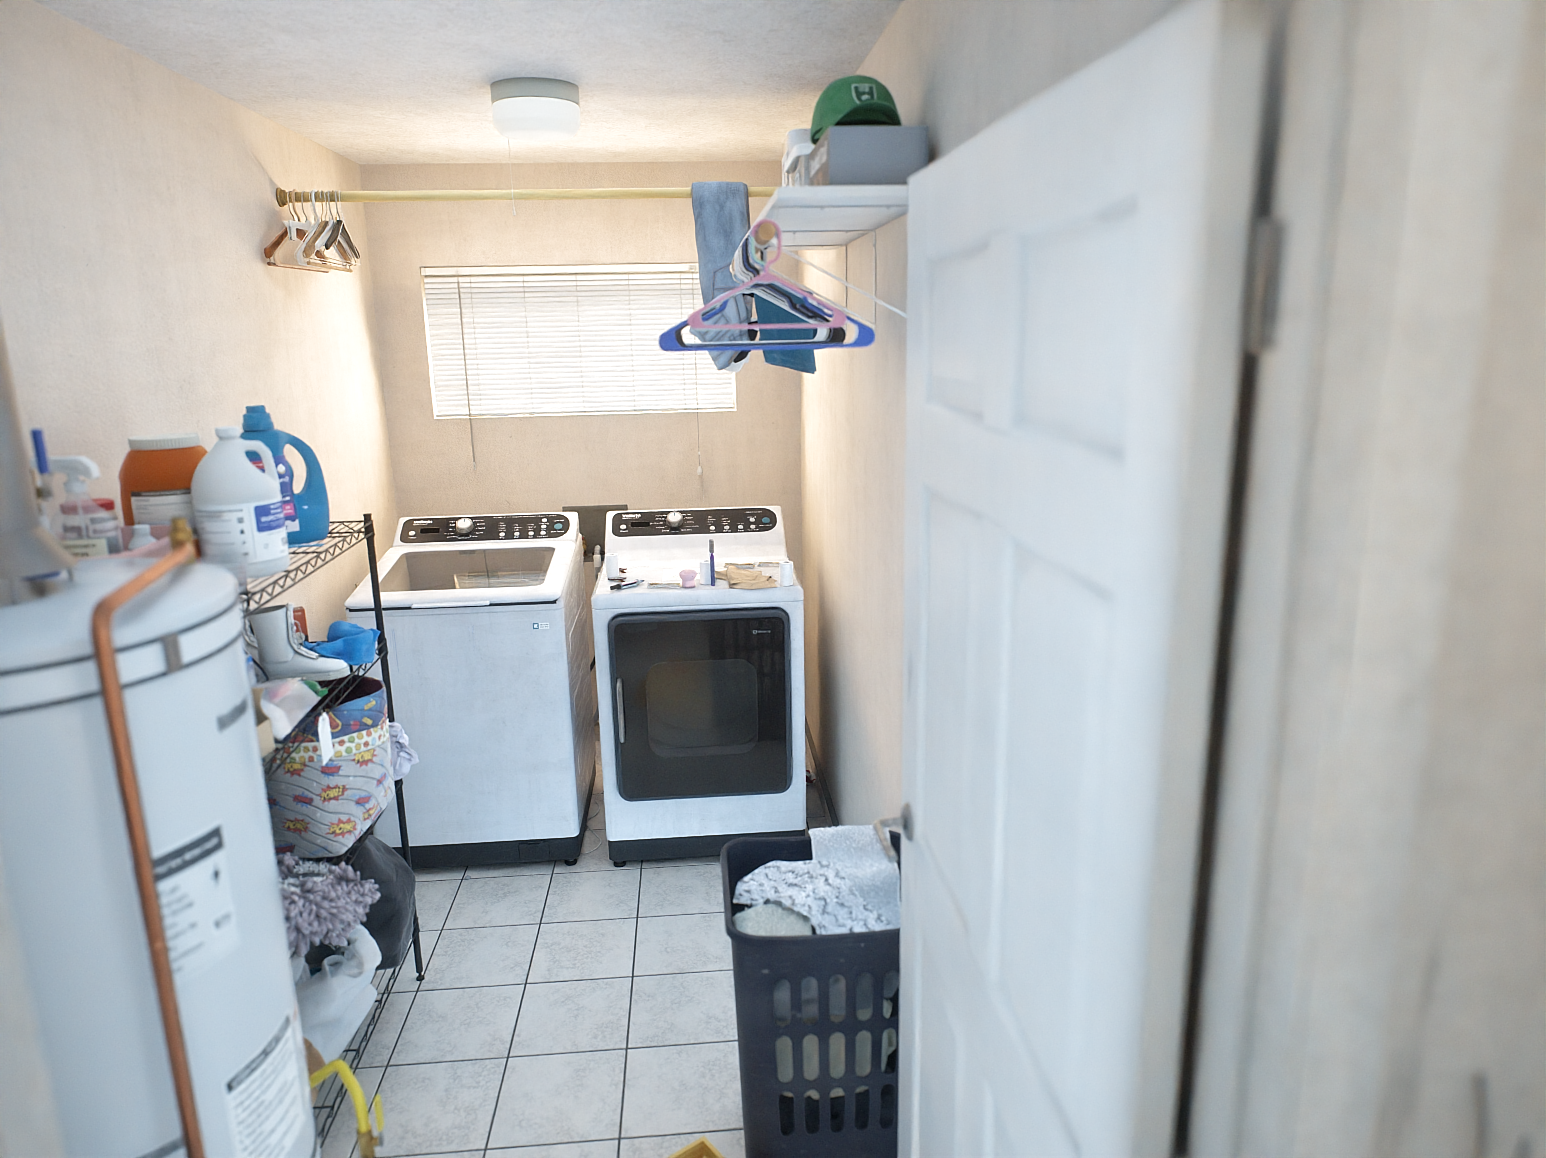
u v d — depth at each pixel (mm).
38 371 1959
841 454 3213
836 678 3532
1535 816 717
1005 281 1162
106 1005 1277
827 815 3753
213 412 2675
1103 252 912
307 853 2309
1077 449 983
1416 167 597
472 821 3439
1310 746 705
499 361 4196
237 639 1429
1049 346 1044
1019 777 1195
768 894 2159
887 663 2572
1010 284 1146
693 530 3815
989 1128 1395
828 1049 2023
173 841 1313
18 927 1211
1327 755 691
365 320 3980
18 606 1285
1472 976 744
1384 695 671
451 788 3406
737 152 3886
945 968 1575
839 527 3319
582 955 3019
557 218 4080
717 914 3215
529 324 4171
